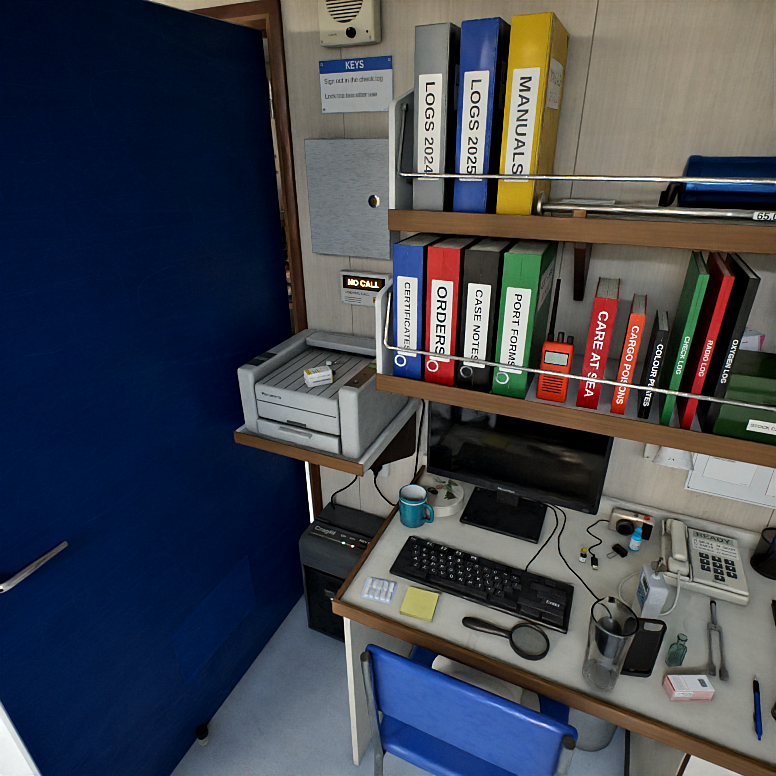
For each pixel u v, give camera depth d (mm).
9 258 883
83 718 1202
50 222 935
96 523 1140
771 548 1264
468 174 1006
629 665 1031
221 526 1553
